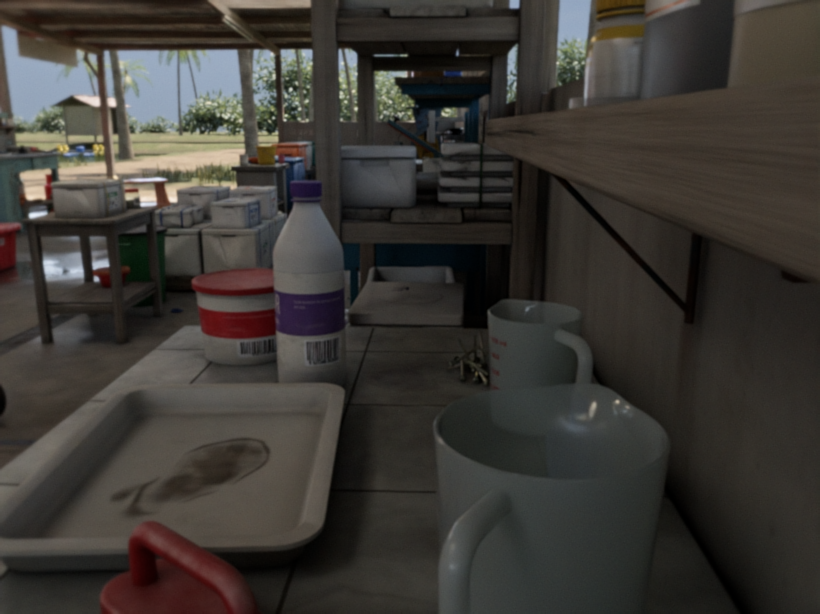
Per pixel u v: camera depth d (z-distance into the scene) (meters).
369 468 0.672
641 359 0.760
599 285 0.962
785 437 0.444
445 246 2.397
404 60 2.091
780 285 0.452
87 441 0.670
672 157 0.121
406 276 2.197
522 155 0.343
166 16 9.330
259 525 0.569
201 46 11.013
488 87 2.215
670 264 0.668
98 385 3.275
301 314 0.824
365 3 1.412
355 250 2.411
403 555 0.536
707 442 0.571
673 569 0.520
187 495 0.613
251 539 0.502
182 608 0.413
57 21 9.285
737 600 0.512
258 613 0.409
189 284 5.084
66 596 0.490
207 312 0.951
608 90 0.393
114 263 3.801
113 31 10.151
